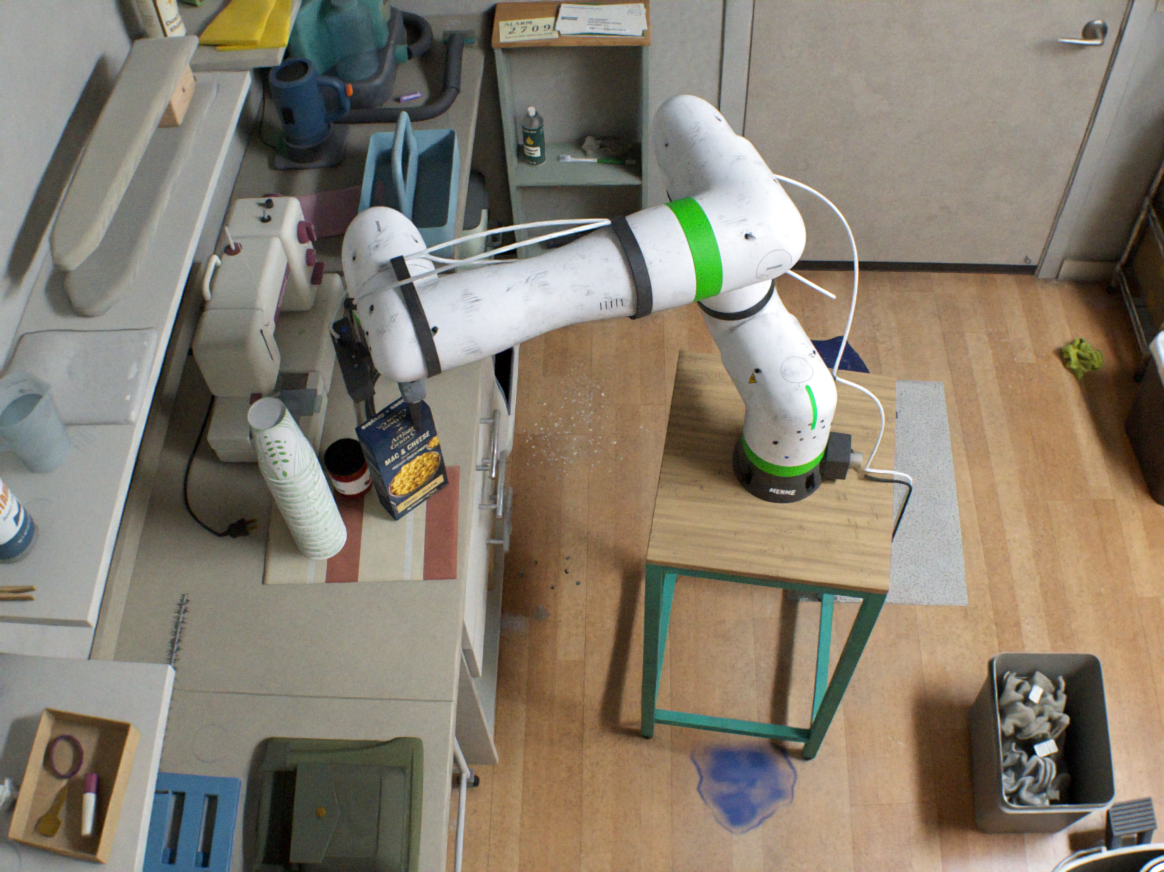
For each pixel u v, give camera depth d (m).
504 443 2.734
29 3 1.369
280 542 1.758
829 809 2.396
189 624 1.684
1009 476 2.853
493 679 2.492
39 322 1.404
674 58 2.648
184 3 1.798
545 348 3.129
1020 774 2.282
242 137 2.294
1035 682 2.330
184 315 1.966
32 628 1.434
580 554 2.772
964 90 2.685
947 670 2.565
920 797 2.399
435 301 1.279
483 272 1.306
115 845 1.082
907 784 2.418
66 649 1.531
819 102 2.745
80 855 1.053
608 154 2.824
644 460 2.917
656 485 2.875
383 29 2.330
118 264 1.425
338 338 1.500
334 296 1.939
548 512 2.841
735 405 1.962
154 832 1.485
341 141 2.289
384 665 1.642
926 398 2.992
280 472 1.538
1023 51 2.569
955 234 3.109
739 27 2.555
